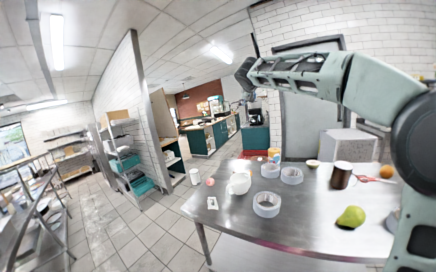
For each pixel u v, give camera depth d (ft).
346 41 2.314
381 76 0.165
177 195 6.364
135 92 5.586
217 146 11.792
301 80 0.541
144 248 3.396
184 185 7.245
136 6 3.339
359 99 0.271
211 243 3.319
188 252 3.132
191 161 10.788
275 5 3.438
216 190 1.993
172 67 11.083
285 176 1.645
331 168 1.510
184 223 4.391
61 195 6.047
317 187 1.301
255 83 1.018
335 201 0.958
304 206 1.126
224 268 2.031
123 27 4.279
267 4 3.608
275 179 1.831
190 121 25.596
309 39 3.244
